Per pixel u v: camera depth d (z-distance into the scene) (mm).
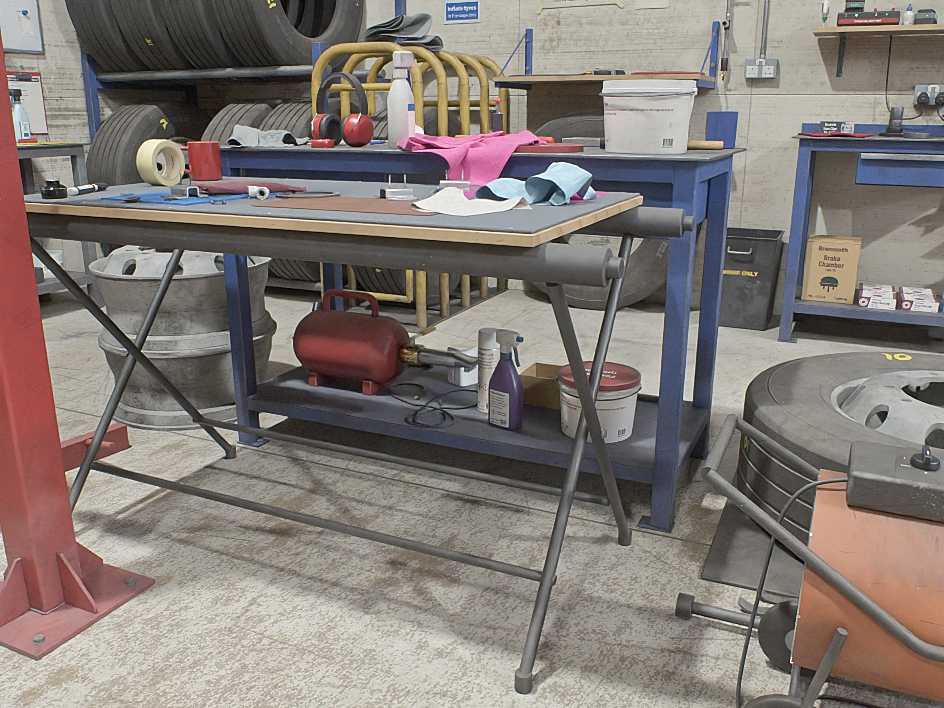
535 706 1421
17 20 4228
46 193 1645
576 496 1843
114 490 2233
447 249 1288
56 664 1521
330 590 1768
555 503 2165
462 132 4055
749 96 3971
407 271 3782
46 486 1621
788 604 1467
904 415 1865
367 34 3862
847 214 3921
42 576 1637
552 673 1505
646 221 1701
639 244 4390
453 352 2429
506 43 4413
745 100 3984
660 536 1995
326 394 2515
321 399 2472
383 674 1502
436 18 4544
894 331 3874
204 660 1538
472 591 1766
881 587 1120
